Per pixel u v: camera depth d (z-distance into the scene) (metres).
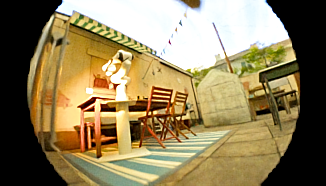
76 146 2.029
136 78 3.745
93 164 0.951
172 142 1.770
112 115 2.796
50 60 0.531
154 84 4.334
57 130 1.871
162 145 1.428
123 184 0.552
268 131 1.247
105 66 1.589
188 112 5.640
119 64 3.398
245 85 5.471
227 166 0.609
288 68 1.252
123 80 1.537
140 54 4.217
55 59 2.146
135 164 0.890
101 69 2.920
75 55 2.497
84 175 0.692
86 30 2.783
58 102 2.016
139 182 0.566
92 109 1.934
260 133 1.259
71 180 0.577
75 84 2.350
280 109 4.400
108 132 2.597
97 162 0.992
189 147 1.261
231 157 0.735
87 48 2.768
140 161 0.964
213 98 3.452
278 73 1.408
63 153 1.542
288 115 2.130
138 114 3.390
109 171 0.761
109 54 3.229
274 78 1.608
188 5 0.296
